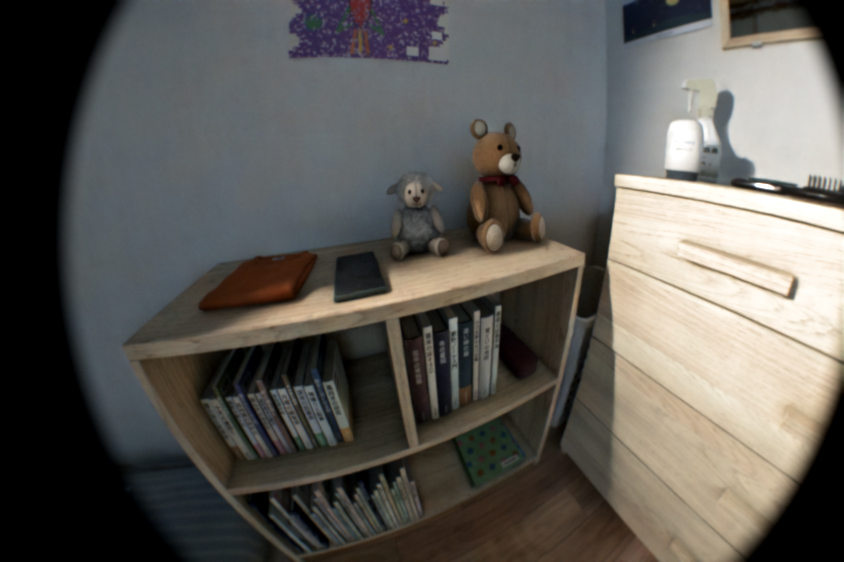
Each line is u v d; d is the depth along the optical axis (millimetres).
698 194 283
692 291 305
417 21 473
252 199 423
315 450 343
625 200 413
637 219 394
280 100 403
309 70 413
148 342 164
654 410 363
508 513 501
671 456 316
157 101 280
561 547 401
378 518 396
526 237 508
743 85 378
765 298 201
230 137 374
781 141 322
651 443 361
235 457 287
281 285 284
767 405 183
